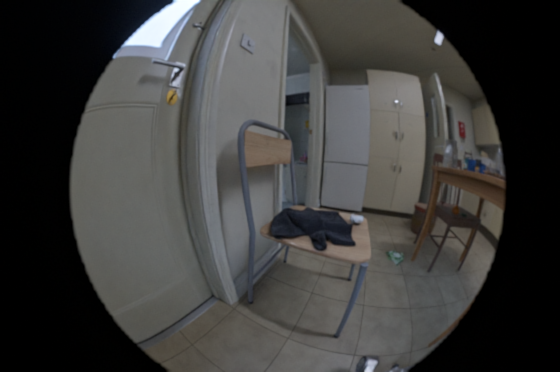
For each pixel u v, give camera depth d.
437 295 0.364
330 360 0.256
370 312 0.463
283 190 2.166
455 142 0.439
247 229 0.640
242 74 0.449
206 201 0.411
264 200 0.744
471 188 0.268
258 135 0.482
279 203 0.857
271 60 0.582
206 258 0.480
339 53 1.473
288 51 1.568
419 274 0.604
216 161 0.442
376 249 0.992
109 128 0.151
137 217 0.278
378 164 1.568
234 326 0.413
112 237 0.183
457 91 0.850
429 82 0.882
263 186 0.720
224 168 0.479
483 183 0.177
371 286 0.635
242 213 0.598
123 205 0.232
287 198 2.200
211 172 0.410
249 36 0.397
